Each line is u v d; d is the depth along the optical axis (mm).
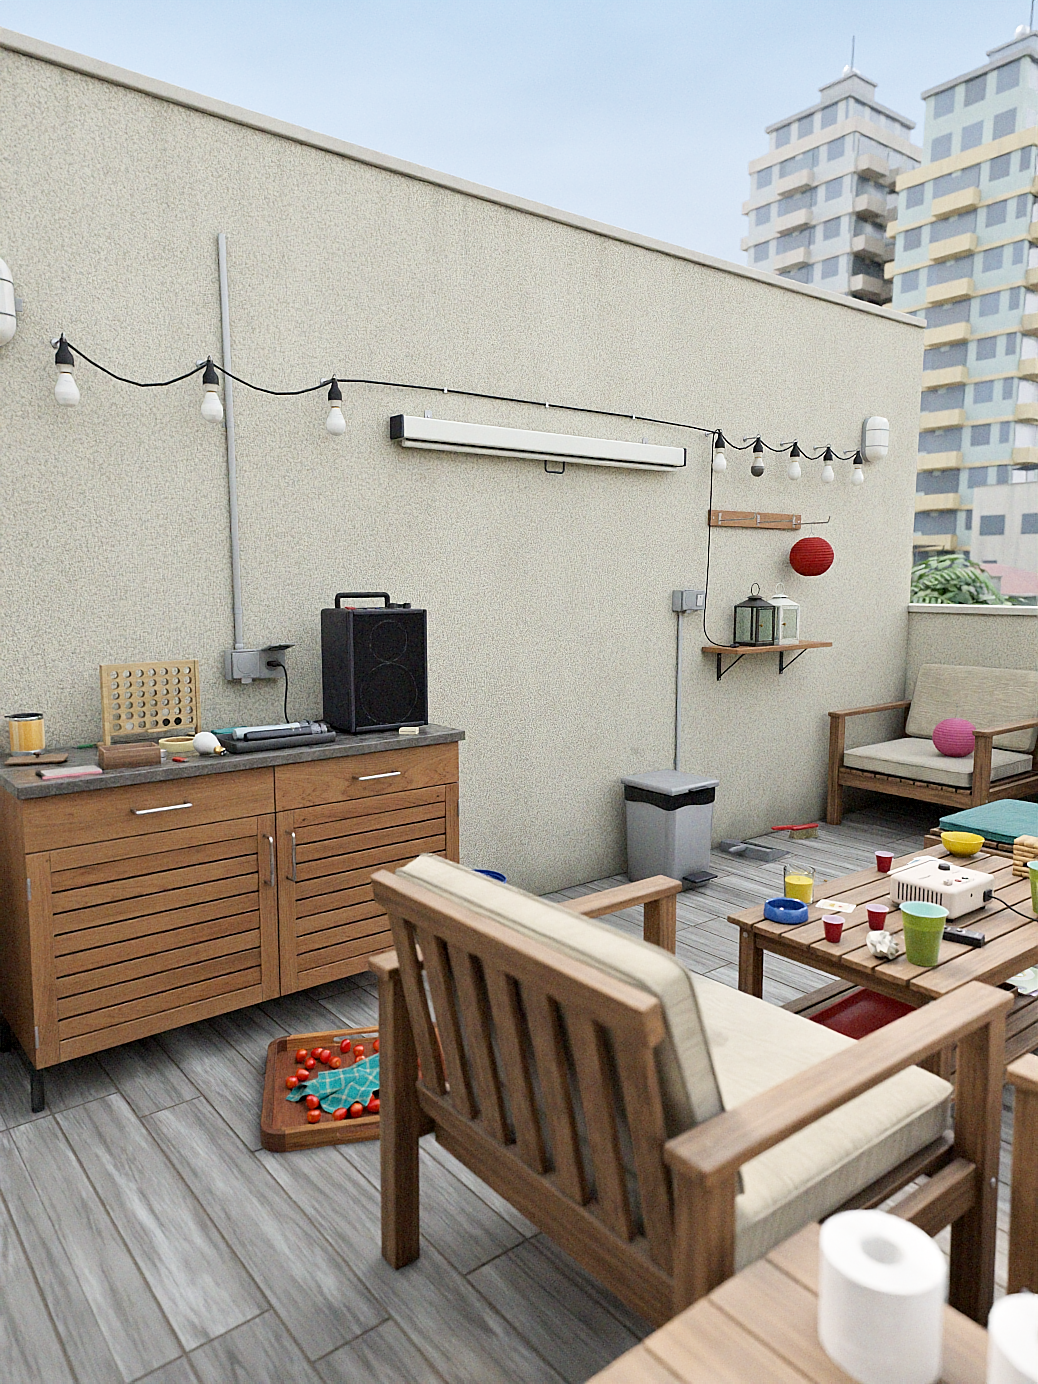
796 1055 1754
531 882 3782
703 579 4249
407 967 1658
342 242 3036
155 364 2719
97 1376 1570
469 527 3438
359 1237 1874
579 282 3649
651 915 2175
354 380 3052
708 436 4181
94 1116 2294
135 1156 2137
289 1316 1683
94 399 2630
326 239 3002
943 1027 1491
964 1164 1623
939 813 5137
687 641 4222
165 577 2789
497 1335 1639
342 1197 1991
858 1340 944
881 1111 1591
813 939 2262
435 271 3254
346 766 2699
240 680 2958
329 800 2676
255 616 2968
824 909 2463
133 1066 2519
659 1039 1169
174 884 2430
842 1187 1481
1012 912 2452
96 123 2577
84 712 2686
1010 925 2362
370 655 2837
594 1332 1645
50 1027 2277
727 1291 1058
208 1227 1907
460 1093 1634
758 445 4262
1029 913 2446
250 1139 2193
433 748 2878
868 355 4861
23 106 2472
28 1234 1898
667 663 4155
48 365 2554
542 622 3692
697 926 3489
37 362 2538
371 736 2817
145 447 2722
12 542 2538
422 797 2870
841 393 4751
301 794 2620
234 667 2879
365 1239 1869
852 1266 956
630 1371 955
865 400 4883
